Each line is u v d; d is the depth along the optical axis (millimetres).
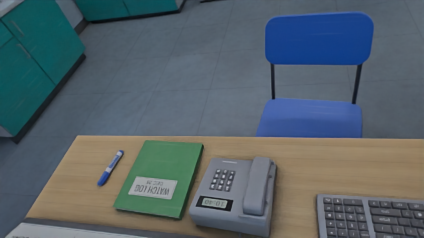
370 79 1936
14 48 2264
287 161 805
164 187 818
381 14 2389
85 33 3523
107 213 829
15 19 2279
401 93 1799
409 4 2389
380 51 2096
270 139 870
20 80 2306
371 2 2539
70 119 2414
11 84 2235
